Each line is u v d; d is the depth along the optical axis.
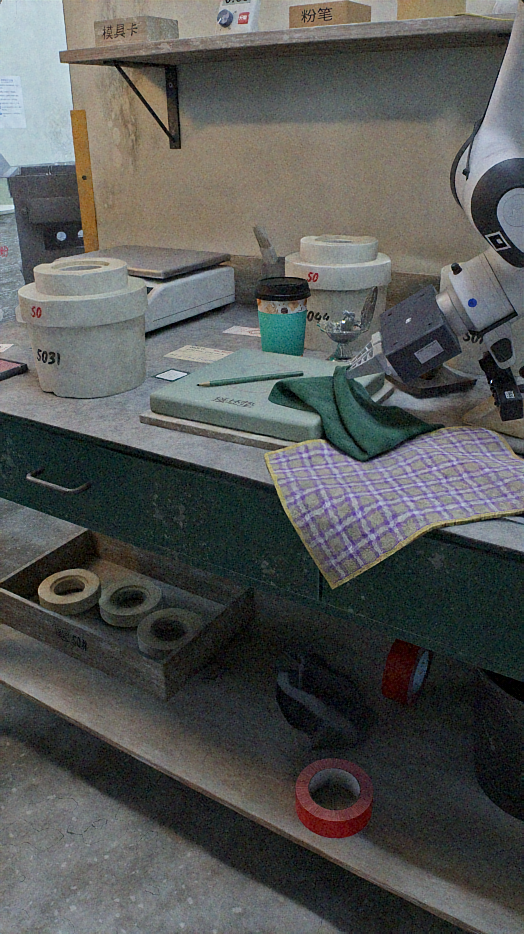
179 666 1.342
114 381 1.059
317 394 0.899
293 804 1.128
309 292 1.133
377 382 1.017
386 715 1.297
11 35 4.317
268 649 1.466
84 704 1.331
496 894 0.985
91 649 1.399
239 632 1.513
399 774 1.178
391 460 0.836
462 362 1.139
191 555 0.962
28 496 1.111
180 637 1.488
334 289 1.190
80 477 1.025
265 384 0.981
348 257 1.193
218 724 1.284
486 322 0.824
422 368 0.852
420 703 1.323
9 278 4.043
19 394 1.079
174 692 1.347
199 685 1.374
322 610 0.877
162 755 1.221
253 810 1.119
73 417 0.991
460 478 0.784
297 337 1.147
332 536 0.759
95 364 1.034
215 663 1.401
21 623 1.506
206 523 0.924
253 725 1.280
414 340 0.831
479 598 0.750
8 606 1.509
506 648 0.755
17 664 1.431
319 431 0.871
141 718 1.298
